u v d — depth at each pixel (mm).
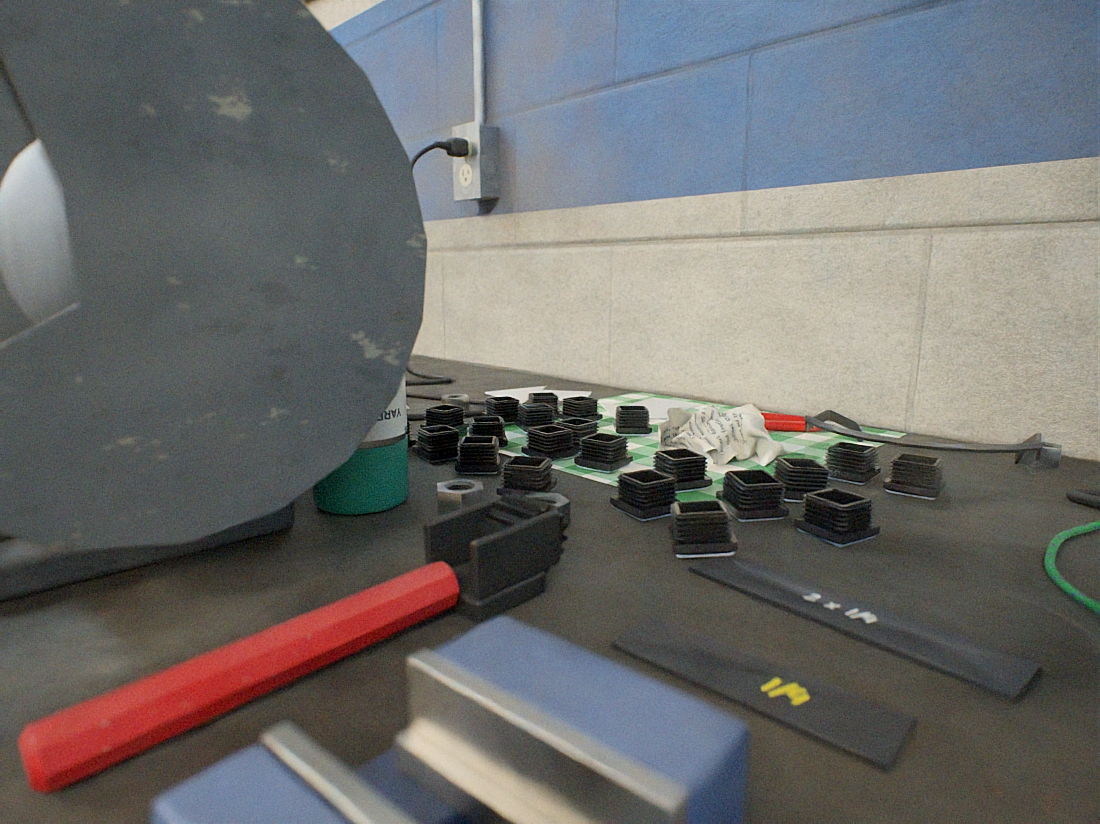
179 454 278
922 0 643
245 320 288
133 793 210
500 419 622
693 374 885
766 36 755
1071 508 464
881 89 678
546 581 354
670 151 864
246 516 301
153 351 266
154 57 253
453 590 306
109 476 262
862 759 223
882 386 716
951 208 648
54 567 341
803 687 258
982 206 630
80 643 295
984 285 637
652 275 910
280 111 286
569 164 990
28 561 334
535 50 1008
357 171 313
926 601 332
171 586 349
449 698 171
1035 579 356
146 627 308
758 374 818
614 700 164
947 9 629
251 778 138
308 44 290
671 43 842
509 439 651
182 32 258
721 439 581
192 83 262
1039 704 253
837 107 711
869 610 317
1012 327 626
